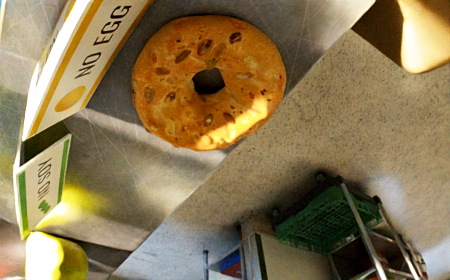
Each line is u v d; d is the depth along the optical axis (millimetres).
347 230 1751
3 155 203
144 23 143
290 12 141
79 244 298
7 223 271
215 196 1702
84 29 101
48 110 130
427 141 1463
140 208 252
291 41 152
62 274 242
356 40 1065
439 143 1479
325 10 140
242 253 1762
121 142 198
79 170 216
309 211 1496
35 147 198
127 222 267
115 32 127
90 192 235
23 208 176
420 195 1828
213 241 2074
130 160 210
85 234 283
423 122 1366
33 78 152
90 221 266
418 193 1809
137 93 145
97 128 189
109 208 251
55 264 242
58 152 185
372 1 136
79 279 257
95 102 175
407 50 166
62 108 144
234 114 155
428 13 143
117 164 213
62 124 185
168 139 162
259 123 157
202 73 165
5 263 345
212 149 168
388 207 1898
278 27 147
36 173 170
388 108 1299
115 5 107
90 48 119
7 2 127
